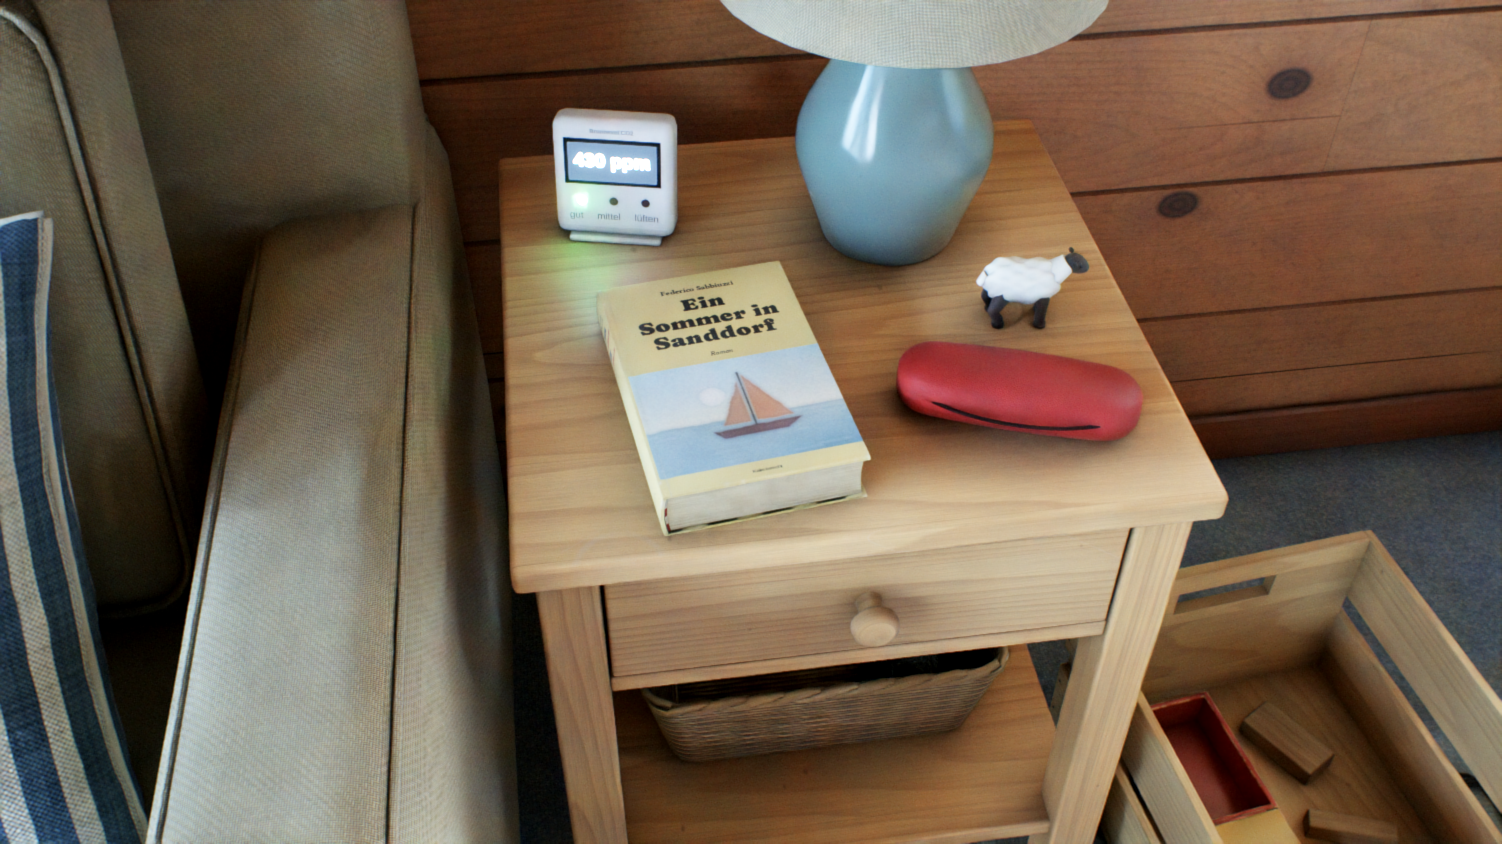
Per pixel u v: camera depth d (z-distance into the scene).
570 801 1.059
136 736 0.947
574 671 0.954
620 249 1.095
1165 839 1.223
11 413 0.780
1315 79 1.384
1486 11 1.360
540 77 1.265
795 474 0.880
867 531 0.888
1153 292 1.541
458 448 1.047
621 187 1.075
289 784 0.711
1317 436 1.721
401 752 0.750
